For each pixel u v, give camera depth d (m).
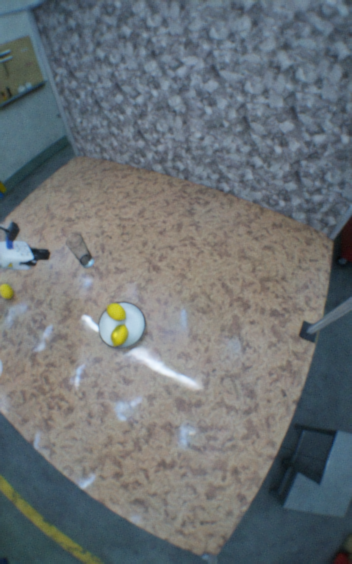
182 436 0.535
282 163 0.744
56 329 0.716
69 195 1.087
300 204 0.838
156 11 0.457
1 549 0.604
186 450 0.514
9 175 2.354
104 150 1.175
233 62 0.527
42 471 0.975
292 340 0.652
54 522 0.794
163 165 1.070
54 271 0.842
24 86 1.850
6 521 0.742
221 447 0.511
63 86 0.881
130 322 0.713
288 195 0.840
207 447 0.515
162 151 0.998
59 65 0.771
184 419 0.560
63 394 0.604
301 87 0.489
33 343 0.691
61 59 0.737
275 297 0.734
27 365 0.651
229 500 0.427
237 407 0.567
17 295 0.794
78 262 0.856
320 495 0.682
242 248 0.846
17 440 1.069
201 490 0.450
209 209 0.962
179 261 0.830
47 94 2.204
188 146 0.906
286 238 0.862
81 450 0.516
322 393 1.144
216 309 0.727
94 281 0.807
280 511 0.800
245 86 0.579
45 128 2.477
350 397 1.097
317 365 1.241
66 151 2.827
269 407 0.556
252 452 0.495
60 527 0.779
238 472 0.469
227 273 0.793
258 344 0.657
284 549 0.649
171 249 0.860
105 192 1.070
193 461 0.496
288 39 0.388
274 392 0.577
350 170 0.600
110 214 0.983
